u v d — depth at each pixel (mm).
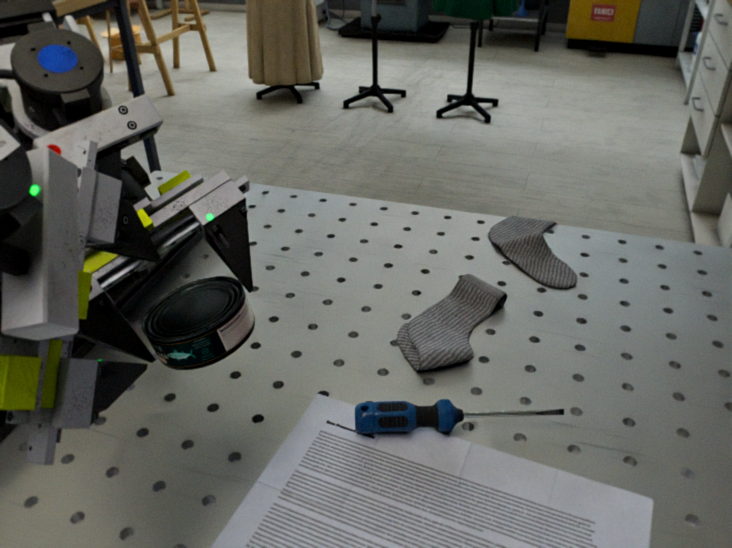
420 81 4209
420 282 824
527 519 533
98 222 394
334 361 702
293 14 3614
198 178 516
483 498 551
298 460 589
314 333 742
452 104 3650
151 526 533
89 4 2344
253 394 662
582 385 664
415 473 575
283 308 783
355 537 522
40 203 276
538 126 3518
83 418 380
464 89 4060
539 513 537
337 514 541
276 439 611
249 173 3075
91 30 4628
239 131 3528
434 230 933
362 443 605
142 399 658
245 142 3396
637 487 557
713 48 2492
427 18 5307
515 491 556
